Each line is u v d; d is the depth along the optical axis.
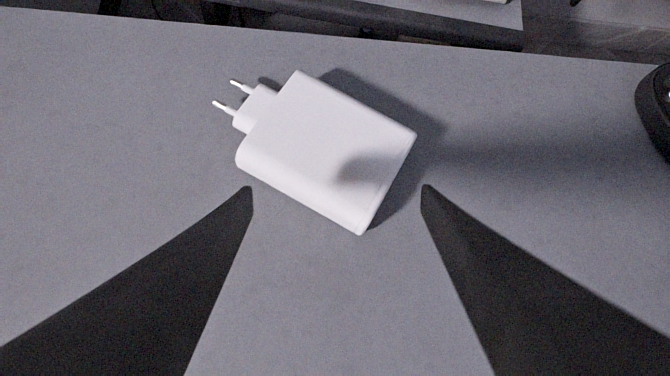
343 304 0.213
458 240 0.116
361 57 0.273
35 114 0.229
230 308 0.206
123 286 0.086
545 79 0.286
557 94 0.283
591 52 1.344
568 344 0.067
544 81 0.286
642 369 0.061
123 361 0.067
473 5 0.659
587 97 0.286
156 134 0.234
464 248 0.111
